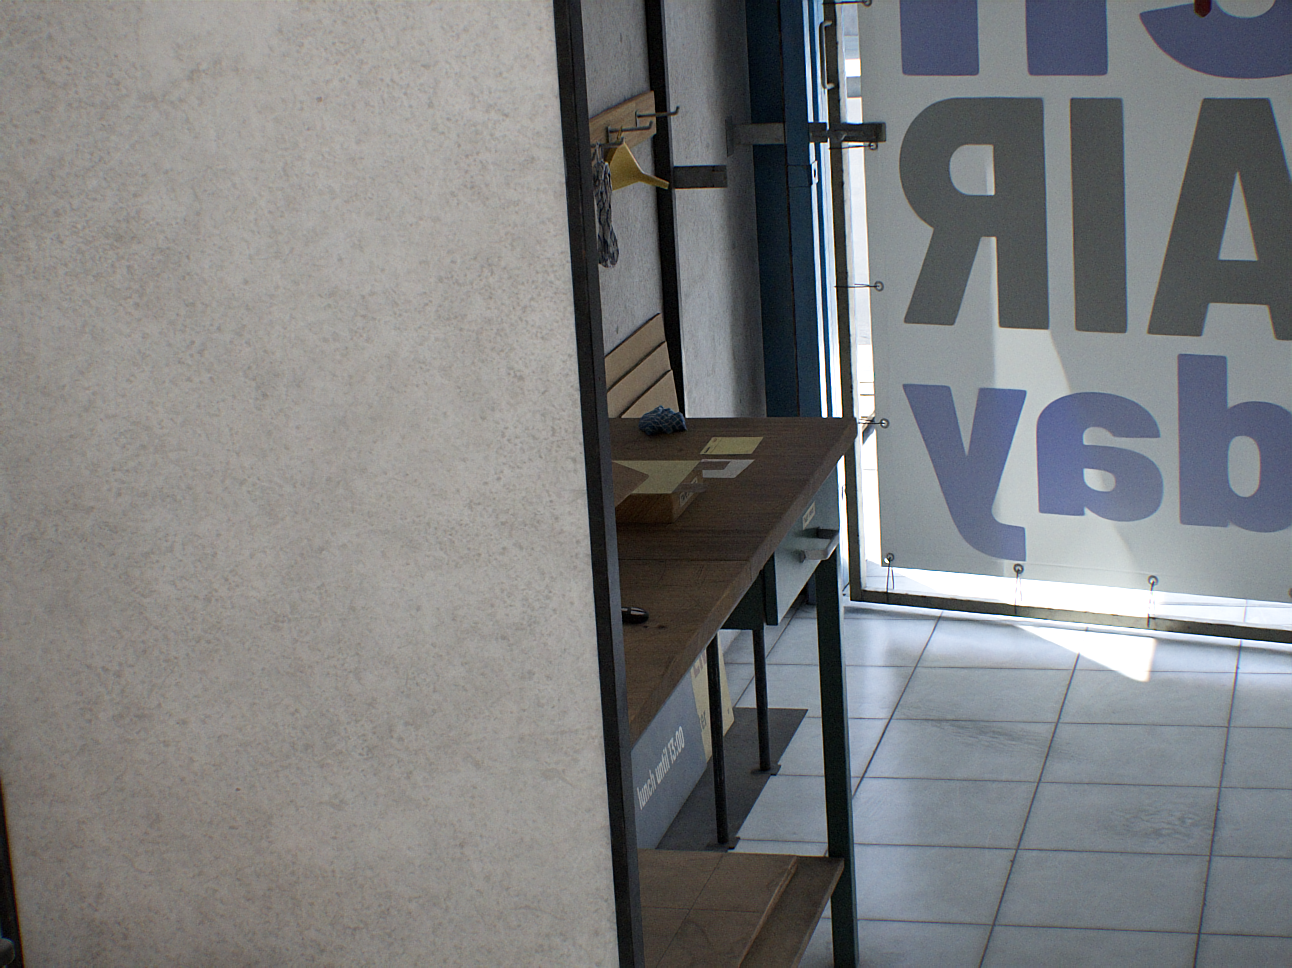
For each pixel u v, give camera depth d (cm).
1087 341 574.0
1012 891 456.3
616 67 504.9
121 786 272.0
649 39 525.9
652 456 396.8
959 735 530.1
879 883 462.9
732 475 383.0
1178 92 551.7
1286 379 555.4
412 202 249.5
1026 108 568.0
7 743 273.9
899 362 596.2
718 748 478.9
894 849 476.9
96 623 268.1
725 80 590.2
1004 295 580.5
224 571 263.3
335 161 250.2
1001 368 584.9
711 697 476.8
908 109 580.7
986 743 525.0
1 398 264.3
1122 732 526.3
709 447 399.6
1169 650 571.8
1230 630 572.5
